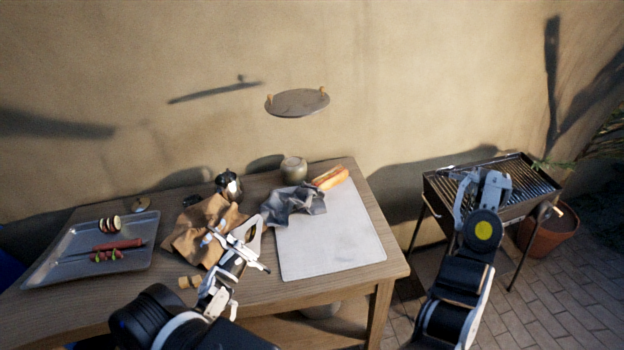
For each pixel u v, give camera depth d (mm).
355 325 1277
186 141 1152
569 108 1478
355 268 884
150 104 1028
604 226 1842
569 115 1511
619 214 1924
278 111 869
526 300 1485
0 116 925
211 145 1187
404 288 1678
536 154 1639
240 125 1167
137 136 1085
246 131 1187
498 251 1553
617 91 1477
